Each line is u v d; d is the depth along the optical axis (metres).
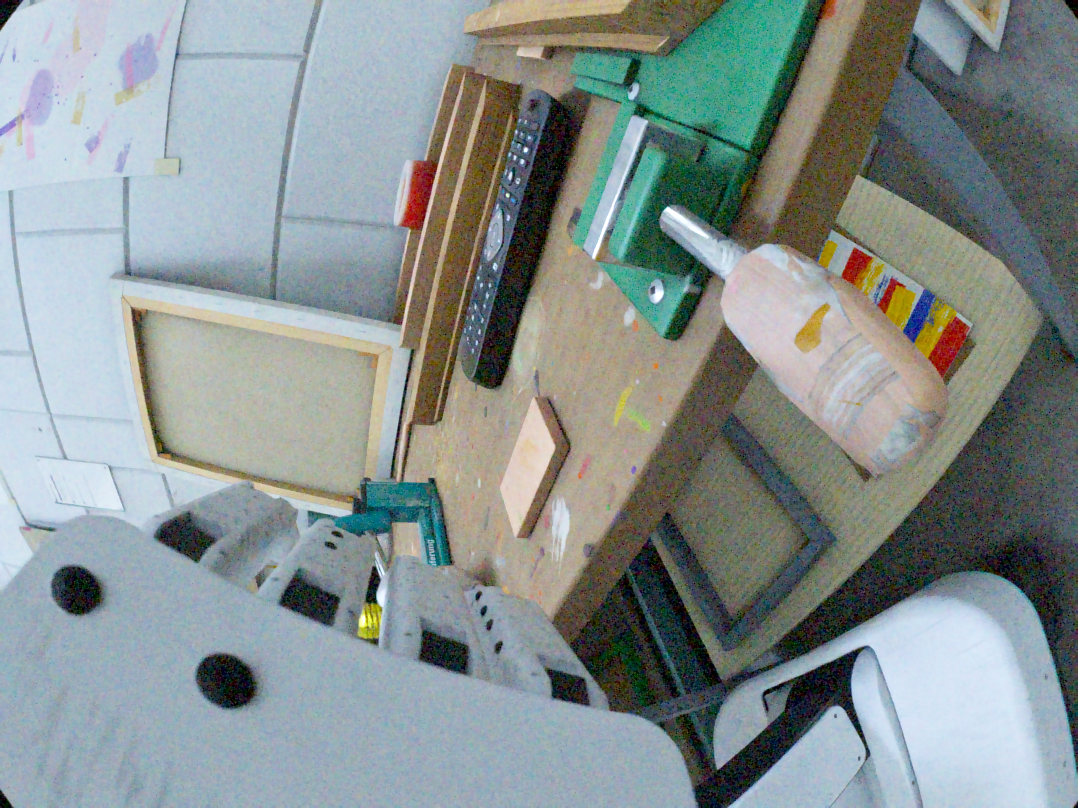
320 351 0.675
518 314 0.304
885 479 0.585
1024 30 0.372
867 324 0.075
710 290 0.155
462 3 0.492
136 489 0.806
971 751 0.283
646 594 1.135
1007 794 0.216
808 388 0.082
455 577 0.105
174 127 0.468
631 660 1.072
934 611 0.381
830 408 0.078
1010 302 0.409
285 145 0.549
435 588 0.091
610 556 0.221
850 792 0.458
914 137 0.152
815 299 0.082
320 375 0.698
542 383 0.273
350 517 0.439
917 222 0.530
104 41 0.332
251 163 0.546
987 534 0.583
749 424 0.842
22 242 0.439
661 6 0.134
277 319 0.620
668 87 0.161
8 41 0.220
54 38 0.277
